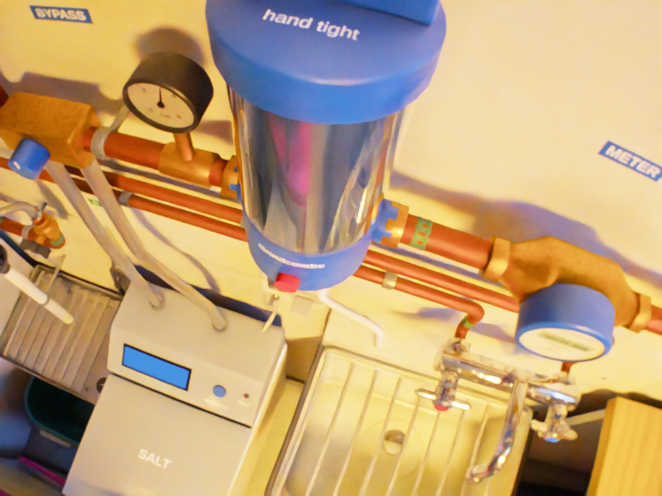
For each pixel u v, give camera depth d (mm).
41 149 376
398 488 1025
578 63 219
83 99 441
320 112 178
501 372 520
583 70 221
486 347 656
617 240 335
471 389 896
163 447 887
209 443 887
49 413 1376
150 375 896
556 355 329
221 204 504
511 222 380
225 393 861
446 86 282
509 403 486
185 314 888
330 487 1036
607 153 264
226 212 500
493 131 299
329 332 874
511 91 261
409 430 860
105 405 919
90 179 441
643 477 568
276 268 345
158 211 551
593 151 270
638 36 182
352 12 172
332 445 1071
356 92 167
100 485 861
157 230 696
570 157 286
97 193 464
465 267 479
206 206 503
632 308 298
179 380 881
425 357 815
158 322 885
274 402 1212
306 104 176
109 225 751
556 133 273
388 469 1043
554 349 321
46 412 1361
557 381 513
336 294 676
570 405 503
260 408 924
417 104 307
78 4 317
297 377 1460
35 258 1199
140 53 354
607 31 191
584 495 1159
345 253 315
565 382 514
